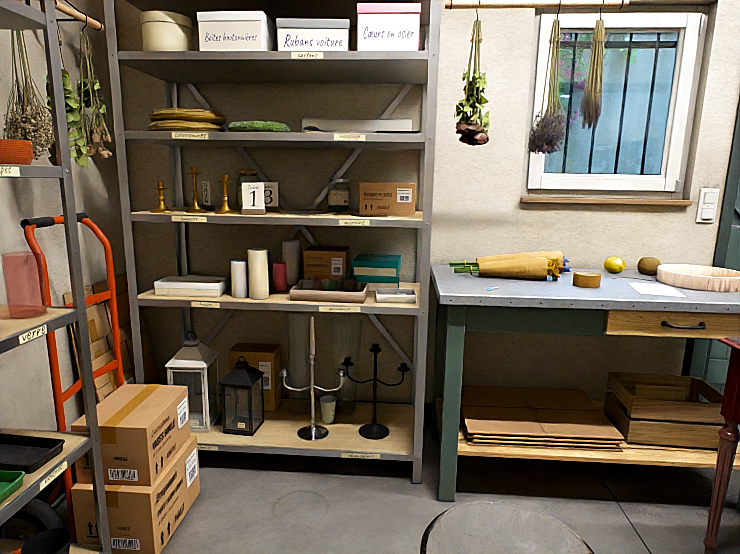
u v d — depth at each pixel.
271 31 1.917
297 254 2.303
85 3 2.085
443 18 2.185
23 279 1.788
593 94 1.705
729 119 2.187
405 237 2.392
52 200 1.924
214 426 2.287
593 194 2.350
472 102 1.709
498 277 2.100
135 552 1.655
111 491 1.611
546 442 1.966
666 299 1.757
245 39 1.824
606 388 2.475
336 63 1.846
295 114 2.312
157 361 2.617
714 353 2.675
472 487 2.081
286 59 1.796
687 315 1.768
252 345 2.477
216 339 2.568
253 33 1.816
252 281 2.017
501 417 2.089
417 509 1.938
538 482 2.123
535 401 2.244
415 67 1.893
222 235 2.454
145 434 1.597
